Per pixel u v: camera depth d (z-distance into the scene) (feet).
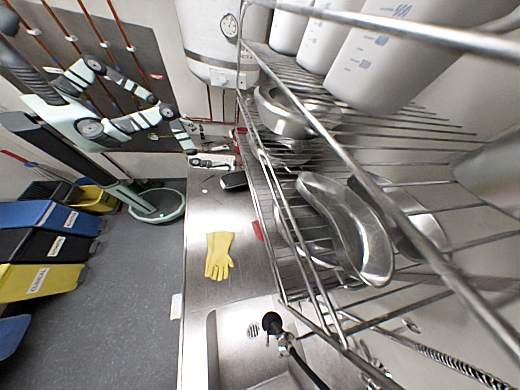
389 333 1.056
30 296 2.905
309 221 1.476
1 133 3.472
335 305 1.890
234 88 2.399
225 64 2.130
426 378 1.084
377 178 1.070
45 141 1.940
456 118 0.814
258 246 2.645
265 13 1.868
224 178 3.010
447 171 0.868
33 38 2.261
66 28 2.226
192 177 3.343
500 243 0.728
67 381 2.997
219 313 2.685
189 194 3.053
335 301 1.896
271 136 2.239
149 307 3.885
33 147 3.932
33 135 1.832
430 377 1.060
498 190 0.327
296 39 1.084
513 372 0.734
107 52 2.430
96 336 3.424
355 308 1.642
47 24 2.165
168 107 2.041
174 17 2.304
